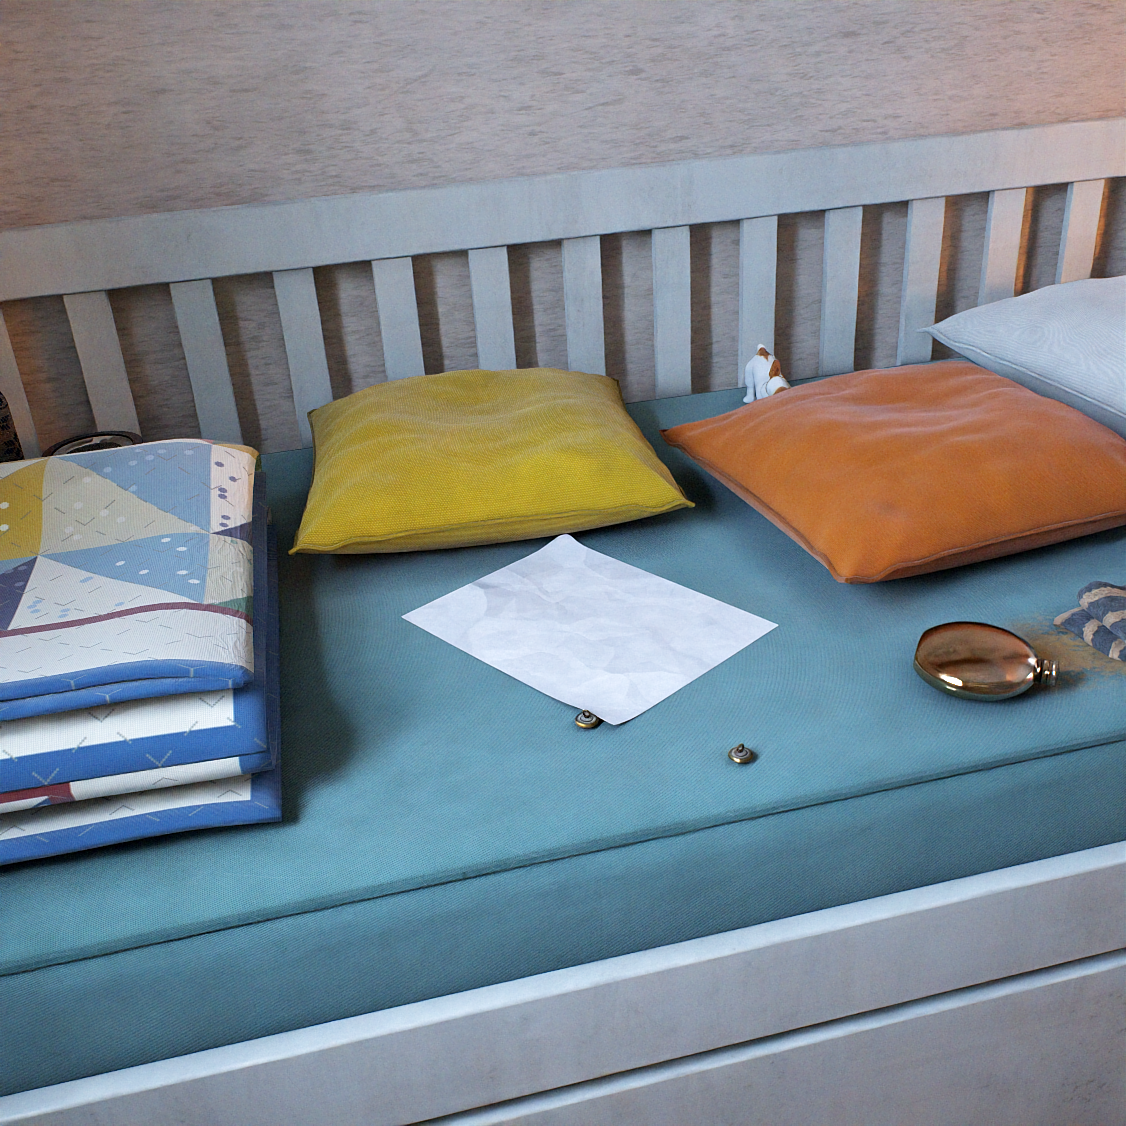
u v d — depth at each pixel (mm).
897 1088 979
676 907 861
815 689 966
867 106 1589
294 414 1590
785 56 1534
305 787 891
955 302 1752
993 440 1109
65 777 800
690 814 848
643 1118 919
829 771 875
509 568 1187
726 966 867
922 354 1723
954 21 1566
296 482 1424
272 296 1515
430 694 993
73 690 815
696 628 1062
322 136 1445
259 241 1430
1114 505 1104
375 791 881
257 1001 806
